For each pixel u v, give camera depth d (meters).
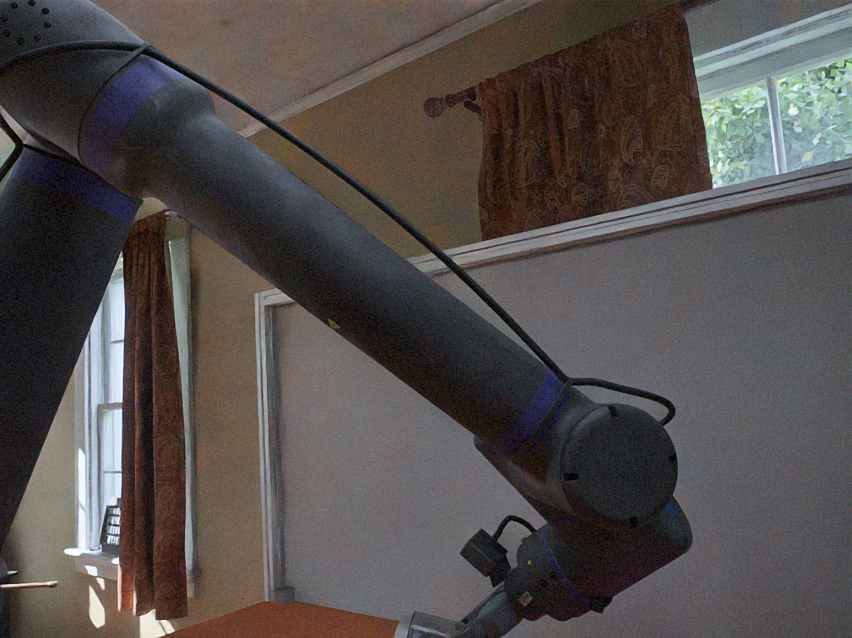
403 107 2.149
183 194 0.544
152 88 0.528
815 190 1.076
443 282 1.571
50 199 0.634
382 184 2.190
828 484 1.079
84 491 3.301
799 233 1.122
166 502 2.658
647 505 0.534
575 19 1.785
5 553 3.899
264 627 1.620
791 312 1.123
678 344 1.234
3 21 0.517
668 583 1.225
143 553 2.708
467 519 1.498
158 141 0.531
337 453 1.756
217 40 2.039
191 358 2.812
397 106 2.165
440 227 2.033
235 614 1.738
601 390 1.321
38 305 0.629
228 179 0.538
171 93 0.532
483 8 1.958
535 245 1.381
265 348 1.895
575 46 1.659
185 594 2.616
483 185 1.815
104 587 3.177
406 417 1.620
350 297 0.546
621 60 1.596
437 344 0.549
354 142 2.279
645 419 0.543
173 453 2.696
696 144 1.465
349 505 1.721
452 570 1.517
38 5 0.521
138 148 0.527
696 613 1.193
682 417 1.224
